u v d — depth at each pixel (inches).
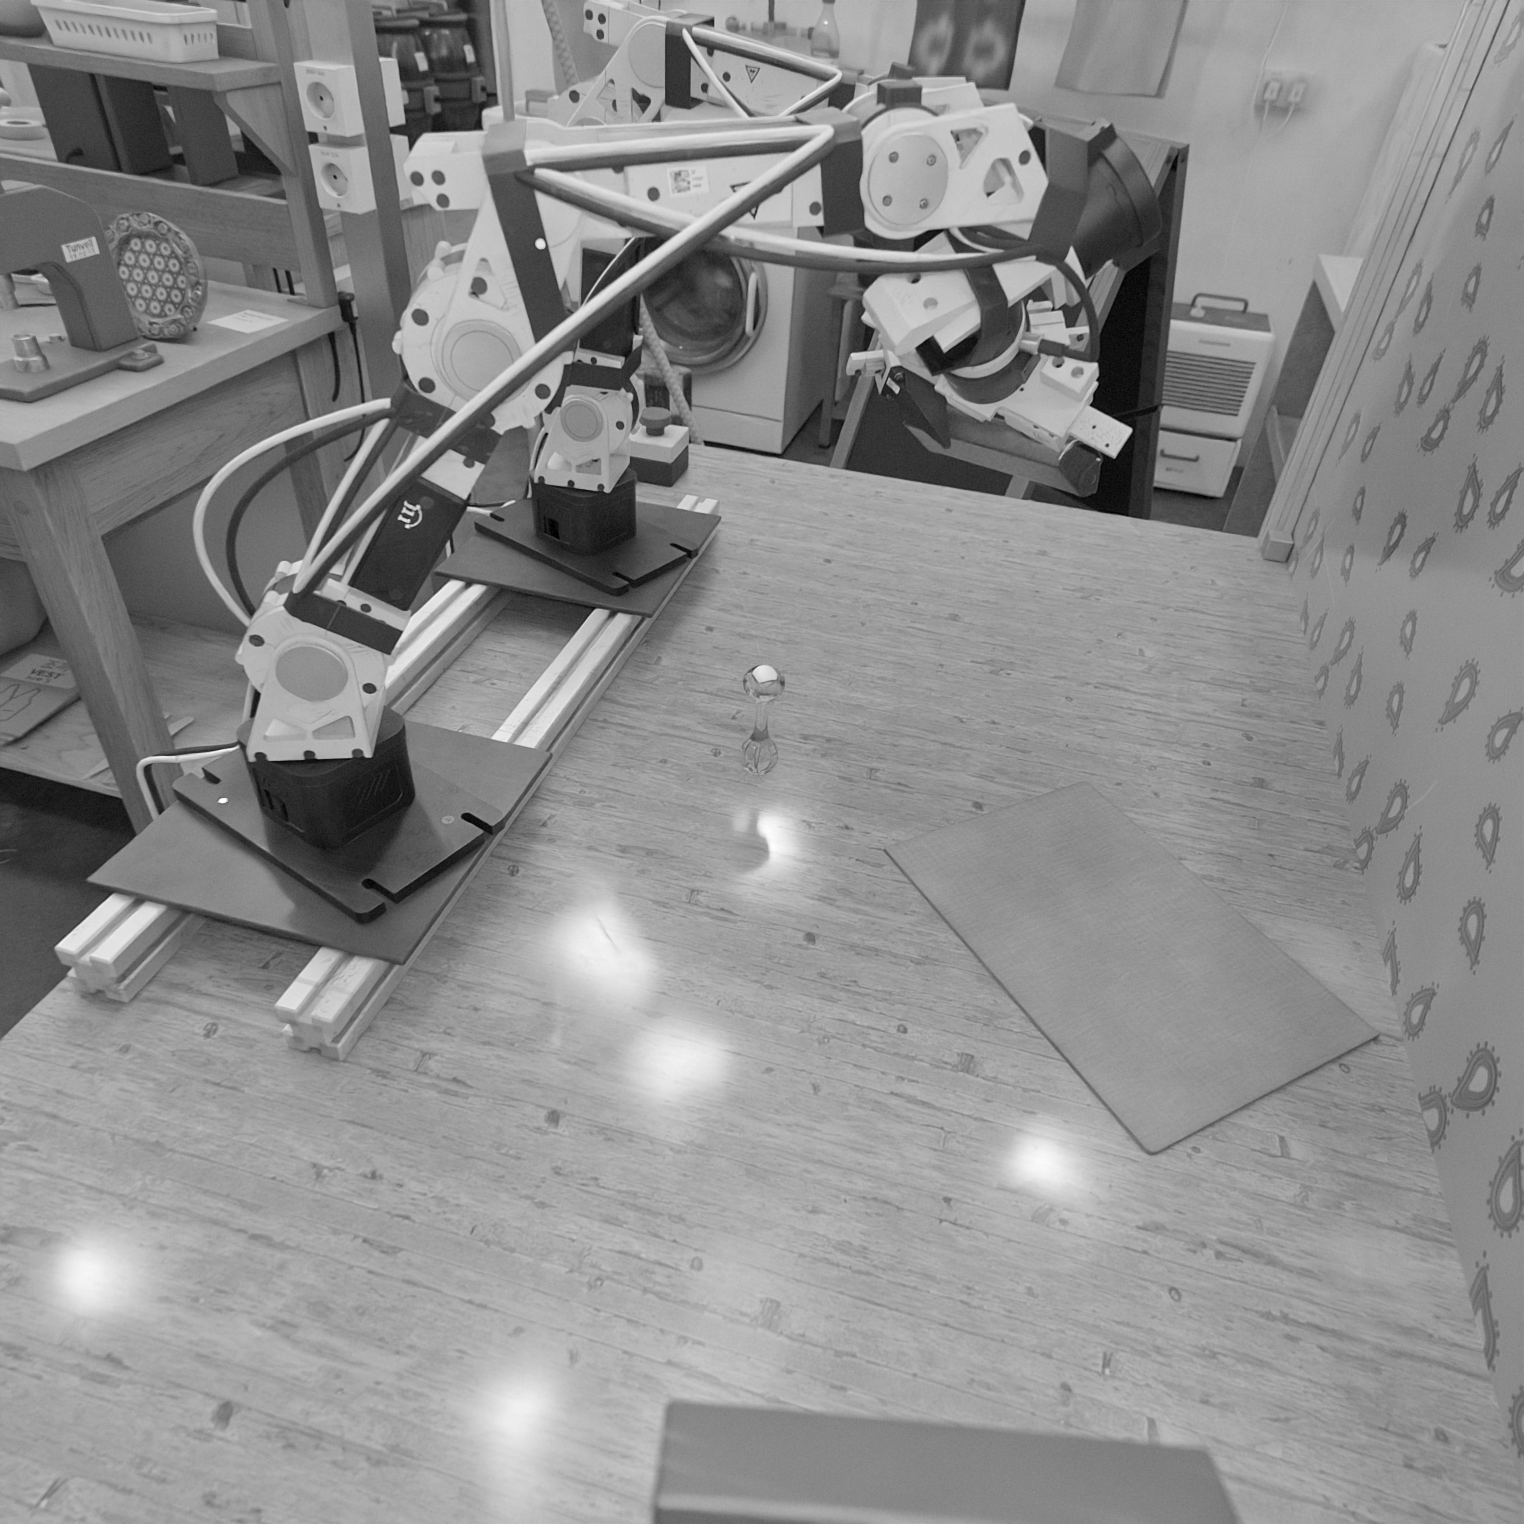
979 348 23.72
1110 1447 9.71
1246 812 36.68
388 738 29.19
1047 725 39.94
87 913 67.32
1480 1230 24.07
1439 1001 27.94
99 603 53.61
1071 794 36.59
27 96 115.52
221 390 58.58
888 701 40.50
